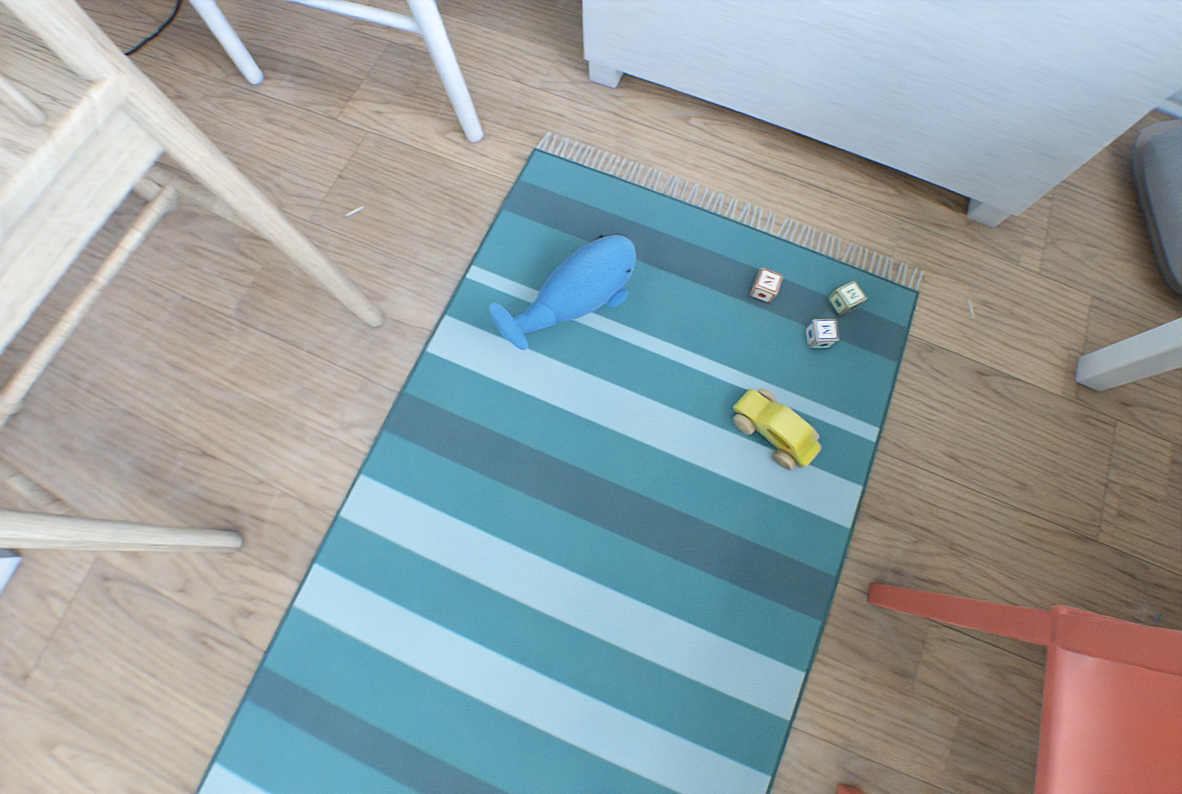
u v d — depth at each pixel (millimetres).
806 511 720
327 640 674
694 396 763
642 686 661
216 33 820
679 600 689
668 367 774
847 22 643
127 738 643
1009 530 716
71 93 358
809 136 830
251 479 734
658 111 903
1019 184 743
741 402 731
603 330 789
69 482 731
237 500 726
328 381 773
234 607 688
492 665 668
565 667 667
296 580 698
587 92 914
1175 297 814
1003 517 721
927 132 734
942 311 805
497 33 951
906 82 681
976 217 841
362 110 905
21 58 368
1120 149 892
